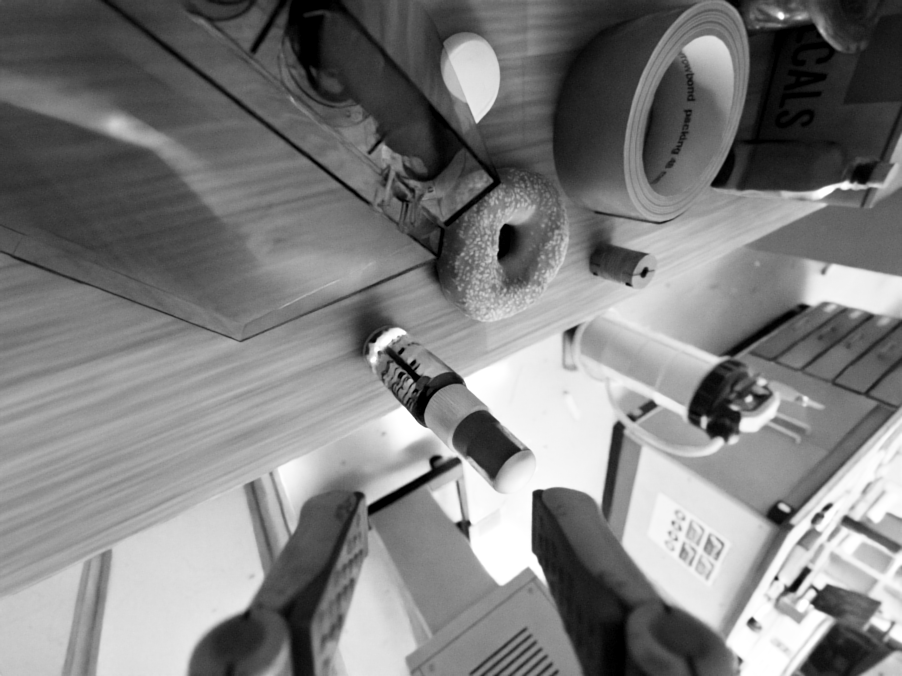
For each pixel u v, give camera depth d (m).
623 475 2.442
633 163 0.207
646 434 1.394
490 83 0.190
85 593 0.838
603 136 0.206
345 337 0.216
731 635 2.140
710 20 0.193
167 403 0.183
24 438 0.161
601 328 1.725
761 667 3.475
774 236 1.154
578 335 1.754
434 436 1.632
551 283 0.283
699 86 0.235
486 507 2.057
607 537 0.073
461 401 0.165
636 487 2.384
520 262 0.233
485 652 0.997
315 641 0.057
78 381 0.162
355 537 0.080
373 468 1.529
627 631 0.053
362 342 0.223
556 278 0.284
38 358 0.153
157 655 1.366
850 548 3.882
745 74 0.223
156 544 1.196
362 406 0.241
